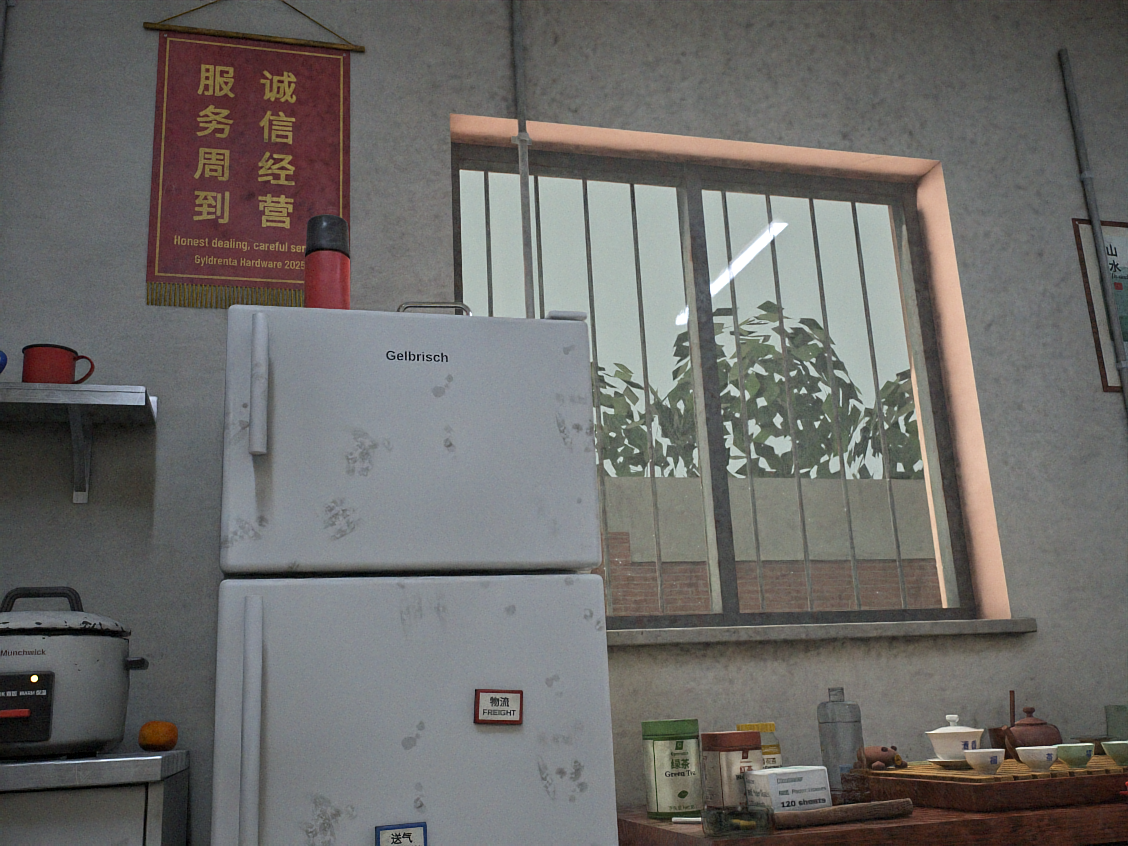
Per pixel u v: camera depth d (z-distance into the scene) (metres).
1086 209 2.724
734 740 1.801
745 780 1.776
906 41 2.717
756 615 2.338
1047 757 1.664
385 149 2.271
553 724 1.462
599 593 1.527
